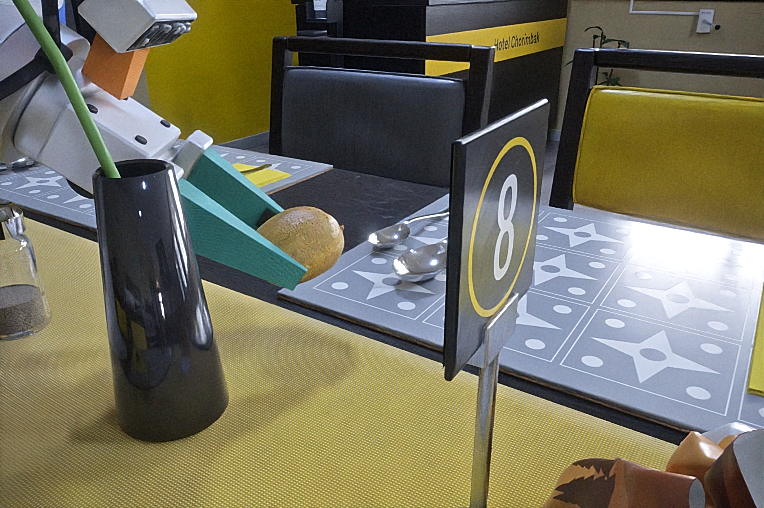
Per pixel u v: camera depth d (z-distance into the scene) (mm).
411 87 1008
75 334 379
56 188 642
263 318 395
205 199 311
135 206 250
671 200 857
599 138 901
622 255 473
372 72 1049
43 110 295
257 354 356
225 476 268
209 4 3426
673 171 849
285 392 323
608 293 415
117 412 291
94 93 325
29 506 252
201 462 276
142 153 300
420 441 287
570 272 446
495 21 2892
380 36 2512
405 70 2501
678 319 382
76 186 321
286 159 741
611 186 903
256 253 320
